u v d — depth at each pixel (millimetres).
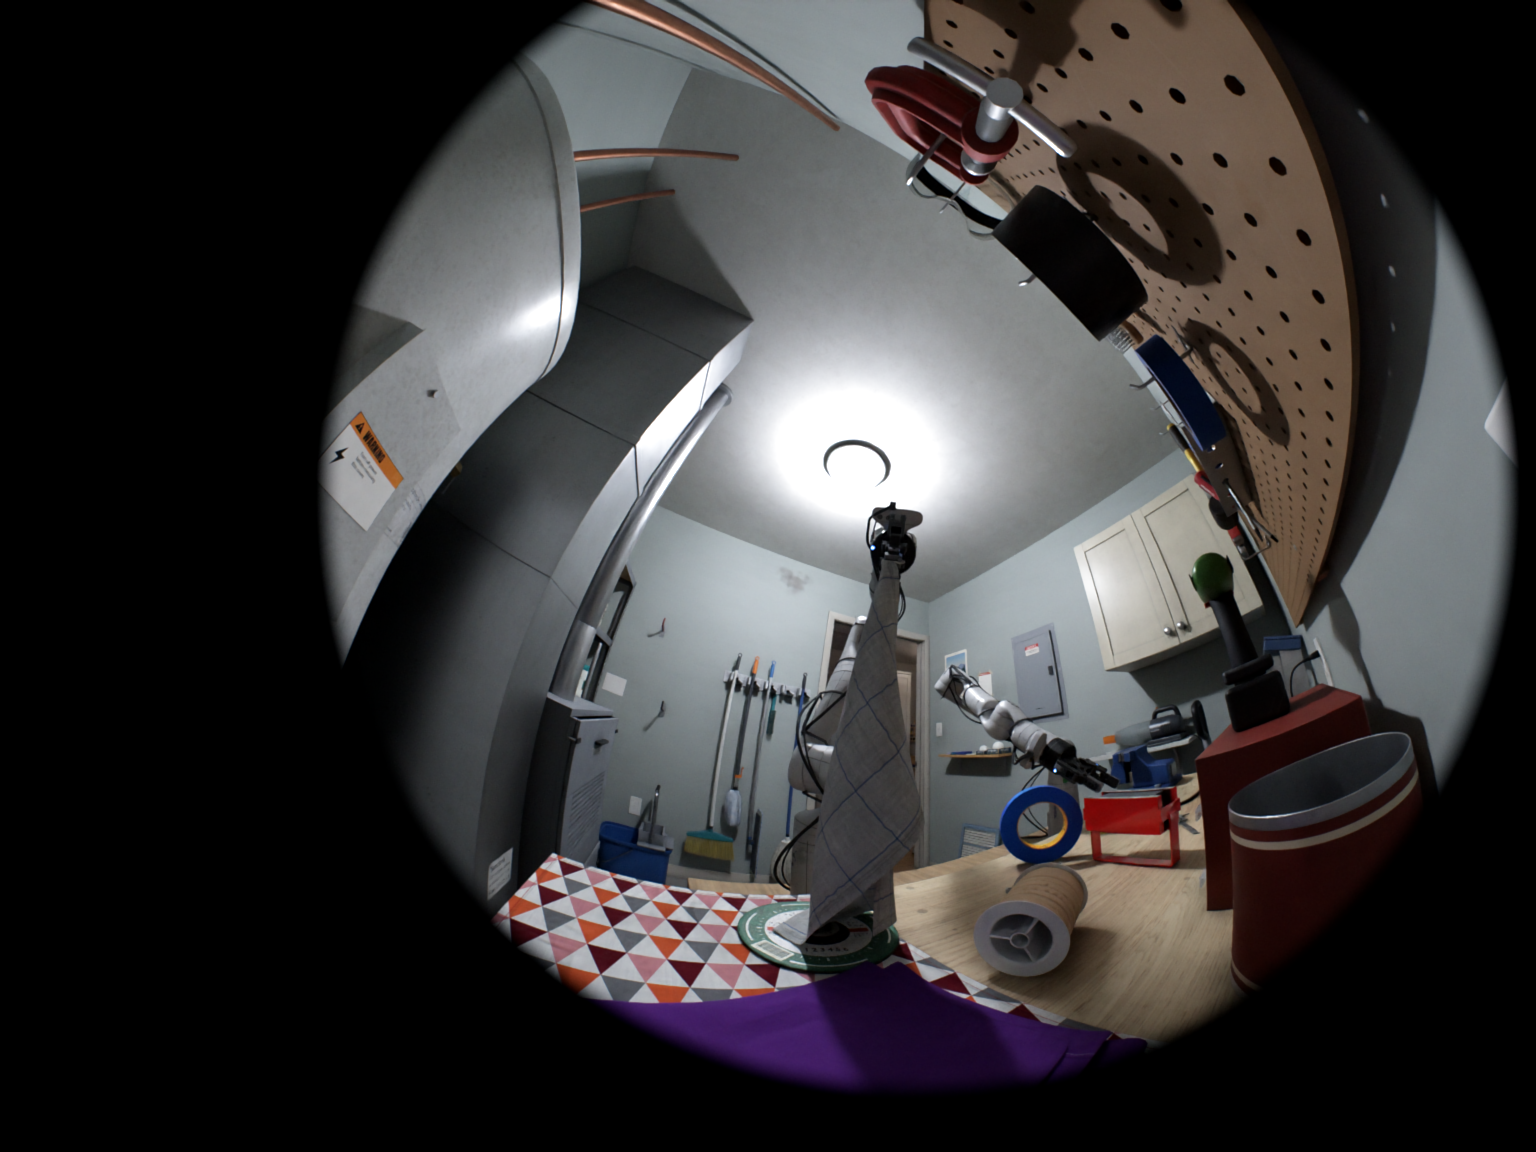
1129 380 1344
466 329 109
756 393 1440
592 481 524
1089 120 77
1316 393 85
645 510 921
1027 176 209
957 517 2151
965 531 2271
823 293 1106
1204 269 115
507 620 291
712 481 1904
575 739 385
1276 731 143
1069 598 1939
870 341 1268
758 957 85
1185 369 193
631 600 1662
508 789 172
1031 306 1134
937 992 69
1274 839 51
